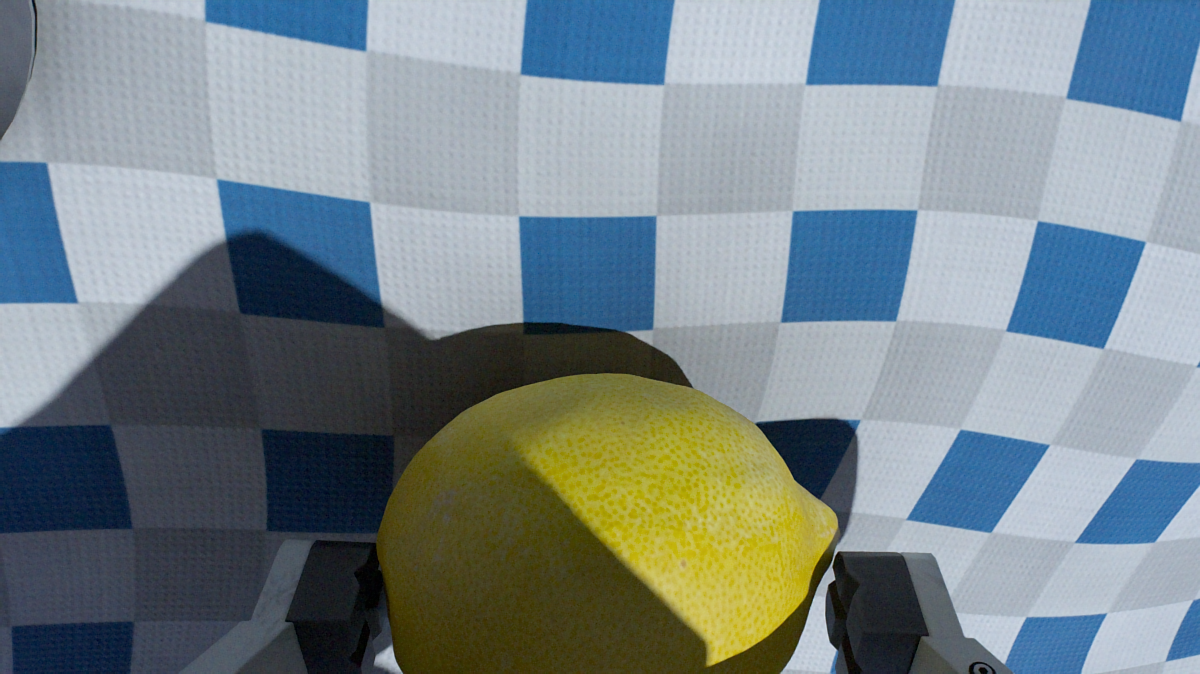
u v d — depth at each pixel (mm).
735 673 124
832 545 144
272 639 129
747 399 173
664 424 130
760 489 129
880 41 143
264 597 135
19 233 137
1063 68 149
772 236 157
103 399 152
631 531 118
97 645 178
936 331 173
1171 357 185
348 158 138
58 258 140
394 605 130
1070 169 160
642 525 119
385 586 144
